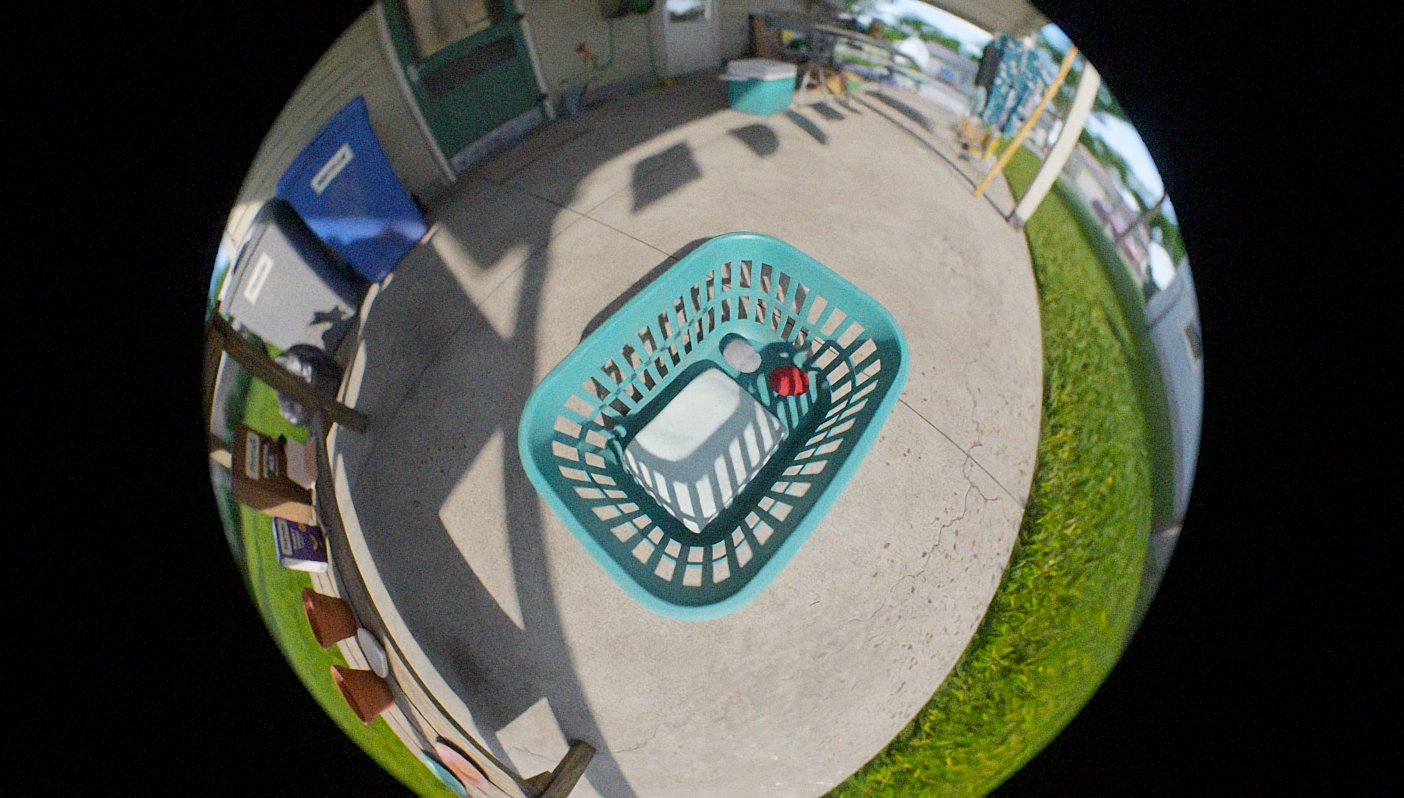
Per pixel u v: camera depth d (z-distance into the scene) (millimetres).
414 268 982
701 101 1556
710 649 448
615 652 443
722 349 707
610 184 1052
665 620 477
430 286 901
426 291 891
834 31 1069
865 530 531
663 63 1898
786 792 215
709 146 1171
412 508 551
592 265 849
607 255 863
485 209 1097
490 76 965
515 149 1446
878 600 463
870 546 516
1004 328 725
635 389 679
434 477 593
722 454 552
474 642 415
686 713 376
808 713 356
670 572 520
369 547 475
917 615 431
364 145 423
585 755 269
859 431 370
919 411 629
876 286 786
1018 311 759
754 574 302
